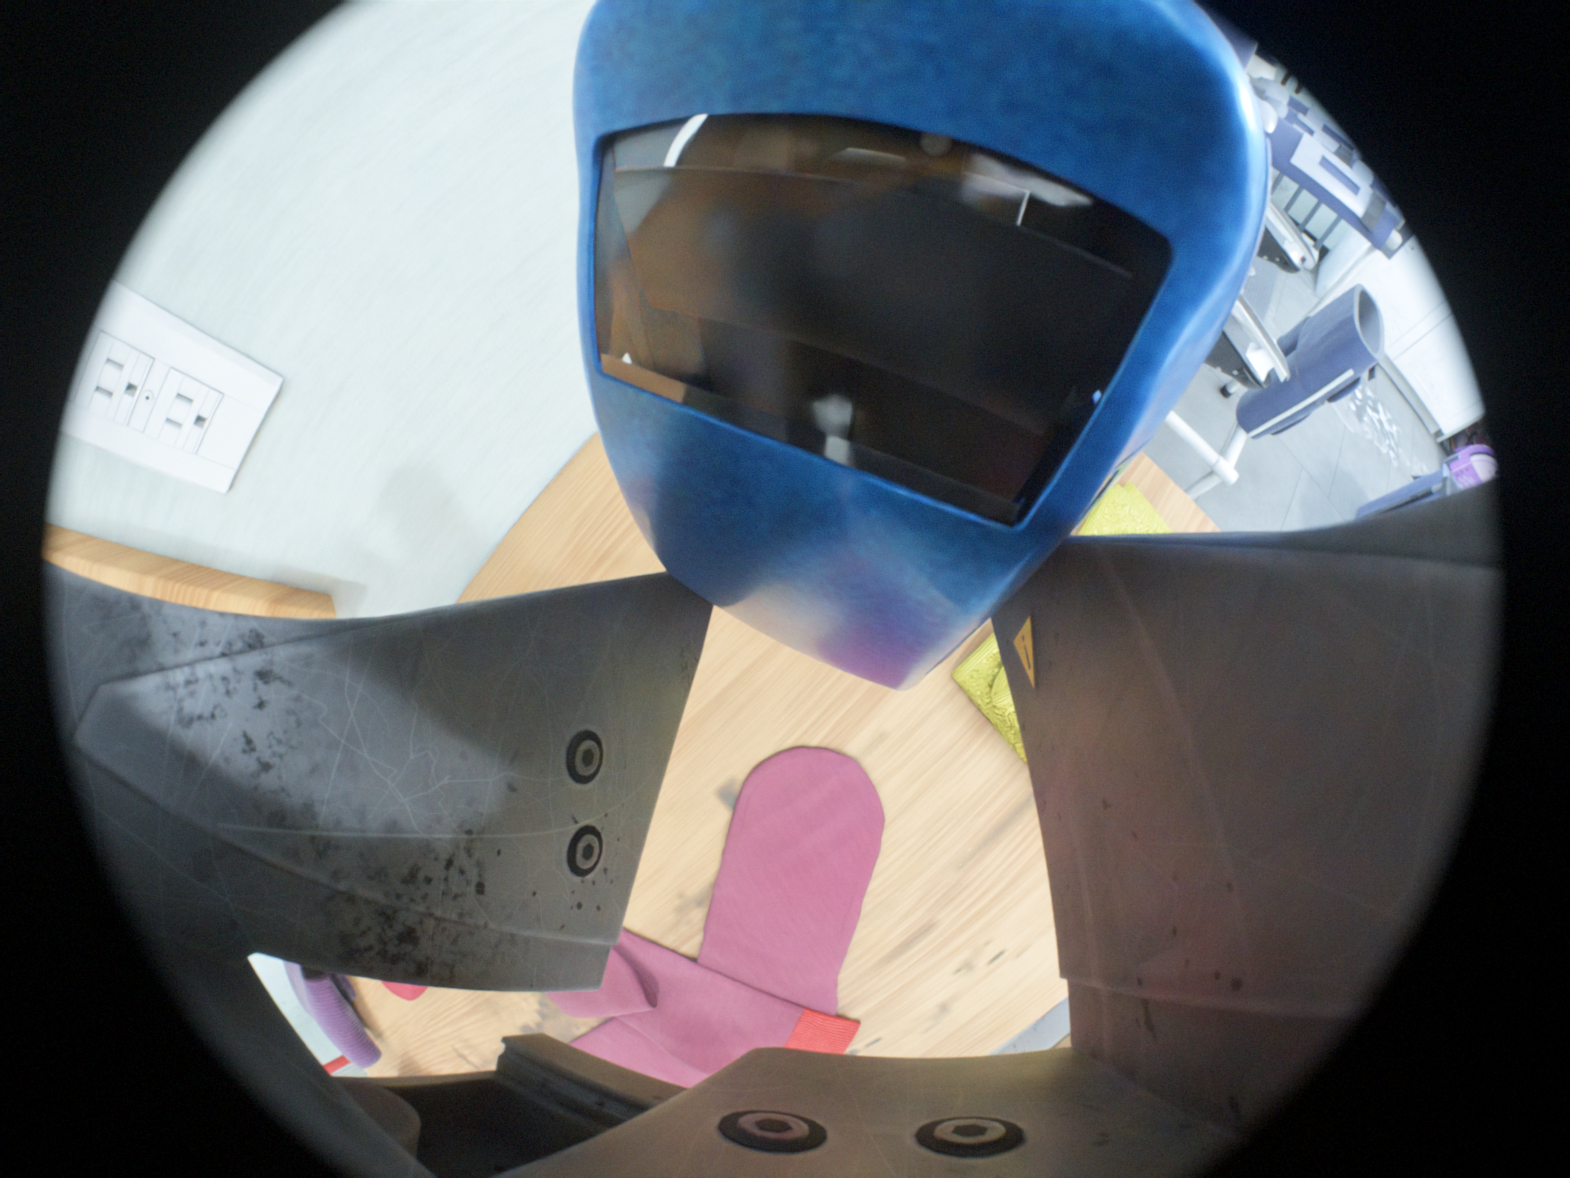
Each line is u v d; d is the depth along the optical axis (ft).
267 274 0.273
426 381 0.599
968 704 0.727
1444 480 1.108
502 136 0.380
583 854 0.167
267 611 0.512
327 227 0.300
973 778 0.701
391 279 0.430
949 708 0.732
